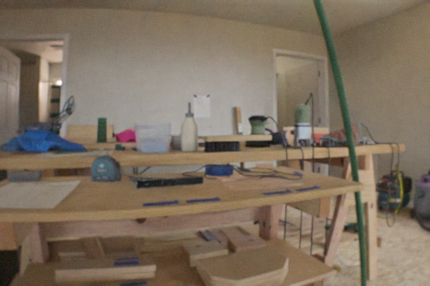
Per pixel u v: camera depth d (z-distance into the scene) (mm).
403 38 3024
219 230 1740
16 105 3678
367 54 3627
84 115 3216
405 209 2928
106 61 3276
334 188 699
